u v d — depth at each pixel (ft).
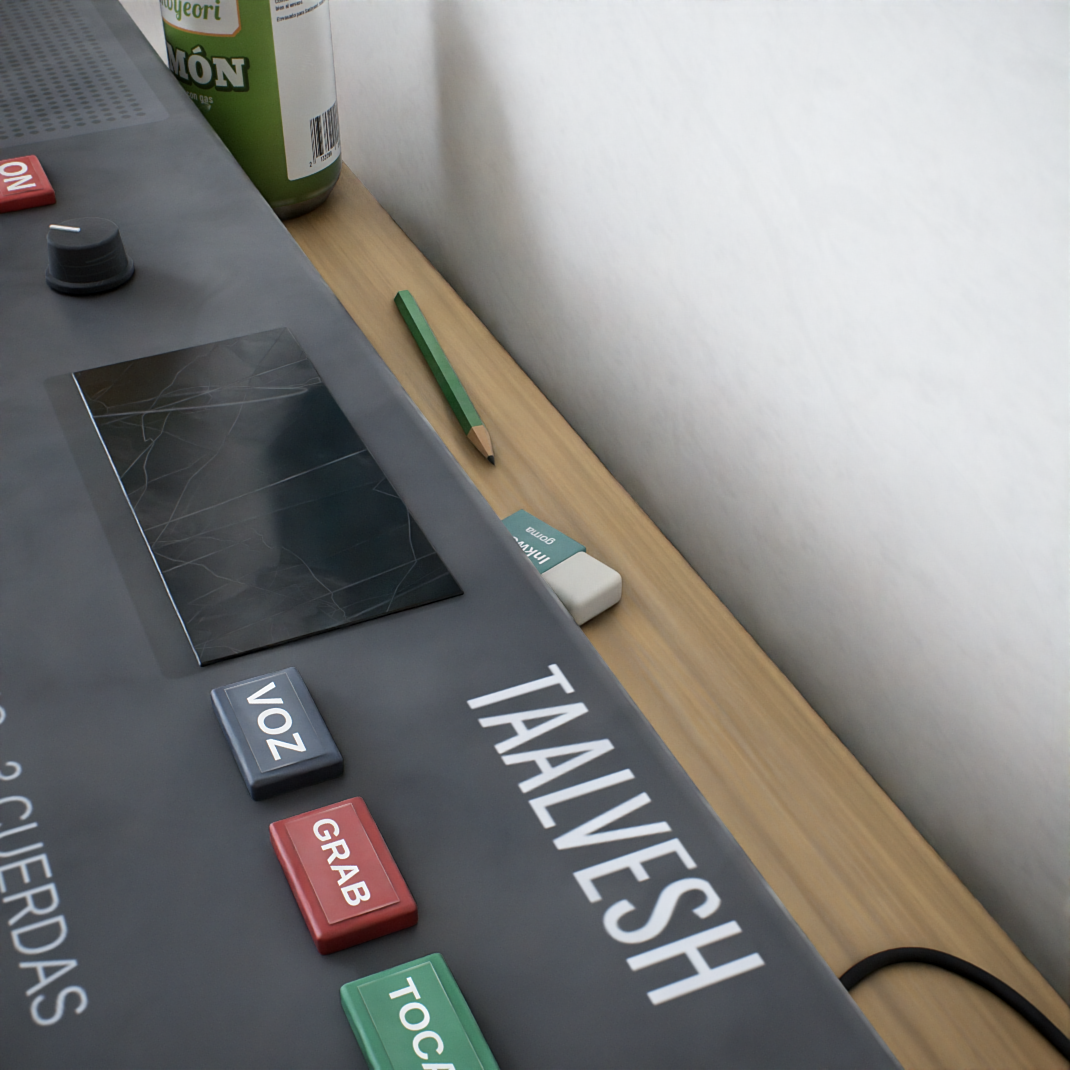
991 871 1.496
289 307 1.561
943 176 1.309
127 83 2.003
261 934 0.970
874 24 1.343
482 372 2.016
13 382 1.462
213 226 1.697
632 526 1.764
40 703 1.131
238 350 1.495
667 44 1.671
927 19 1.279
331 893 0.974
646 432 1.953
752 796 1.449
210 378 1.457
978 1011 1.268
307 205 2.340
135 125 1.903
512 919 0.977
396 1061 0.882
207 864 1.014
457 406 1.922
